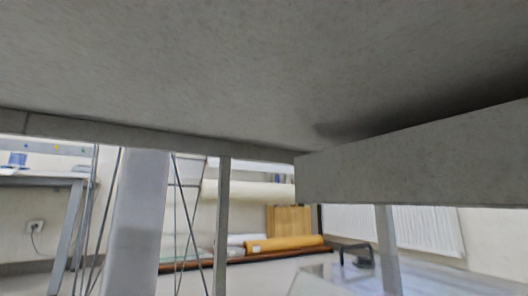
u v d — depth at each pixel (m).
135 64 0.235
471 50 0.207
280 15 0.170
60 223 1.920
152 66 0.238
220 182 0.491
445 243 1.718
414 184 0.277
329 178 0.401
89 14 0.173
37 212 1.868
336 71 0.242
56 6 0.167
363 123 0.400
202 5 0.162
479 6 0.162
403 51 0.209
